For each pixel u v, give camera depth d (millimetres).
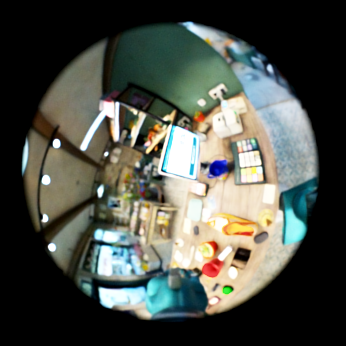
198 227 492
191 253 419
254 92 705
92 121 1398
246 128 363
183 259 452
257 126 292
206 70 326
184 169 420
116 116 672
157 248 2150
